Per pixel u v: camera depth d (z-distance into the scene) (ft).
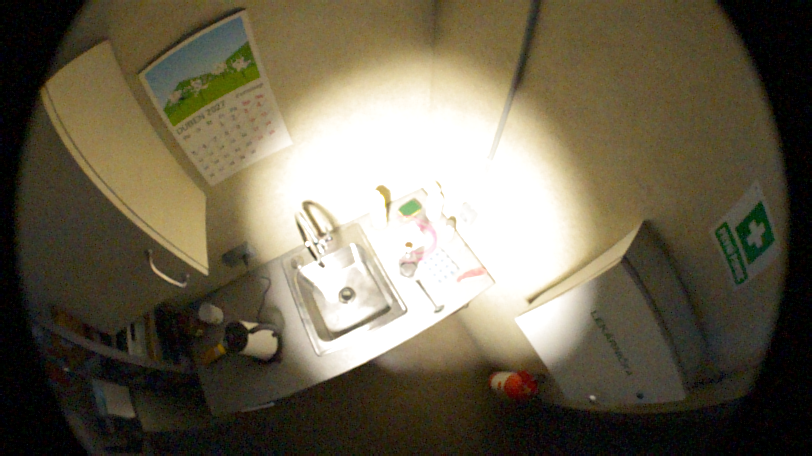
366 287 3.757
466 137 2.433
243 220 2.549
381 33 1.730
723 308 0.386
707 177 0.478
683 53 0.314
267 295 3.104
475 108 2.077
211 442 3.387
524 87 1.466
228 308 2.959
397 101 2.472
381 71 2.073
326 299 3.647
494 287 3.330
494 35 1.395
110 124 0.584
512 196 2.208
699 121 0.420
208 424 2.951
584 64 0.942
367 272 3.891
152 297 1.234
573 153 1.371
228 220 2.404
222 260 2.663
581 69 0.982
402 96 2.447
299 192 2.759
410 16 1.686
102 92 0.433
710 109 0.316
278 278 3.248
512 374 3.323
